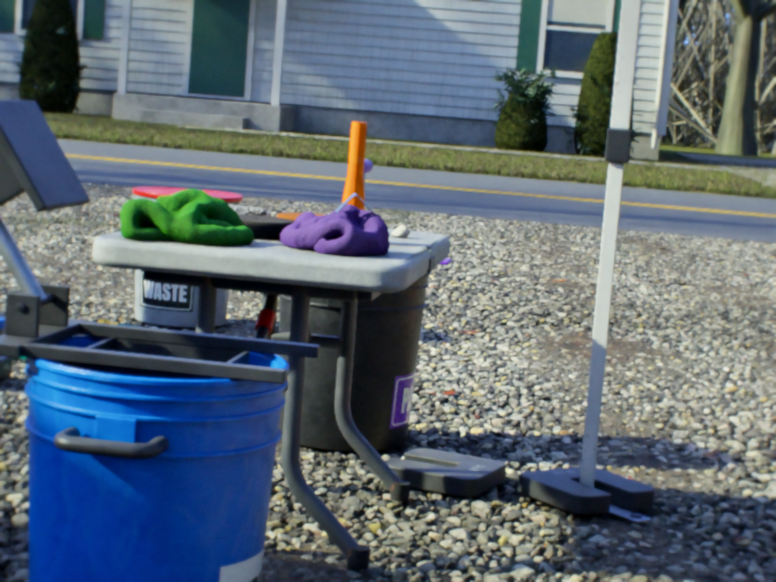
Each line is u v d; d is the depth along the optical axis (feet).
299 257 7.489
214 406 5.890
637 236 31.446
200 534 5.961
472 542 8.672
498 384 13.473
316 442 10.436
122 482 5.859
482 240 27.462
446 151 73.067
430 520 8.939
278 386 6.177
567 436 11.517
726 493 10.118
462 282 21.026
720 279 24.178
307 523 8.795
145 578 5.922
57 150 6.440
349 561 7.863
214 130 76.591
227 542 6.046
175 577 5.949
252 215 8.434
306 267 7.465
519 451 10.947
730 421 12.746
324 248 7.617
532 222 32.857
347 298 7.732
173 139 60.347
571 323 17.748
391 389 10.465
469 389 13.214
